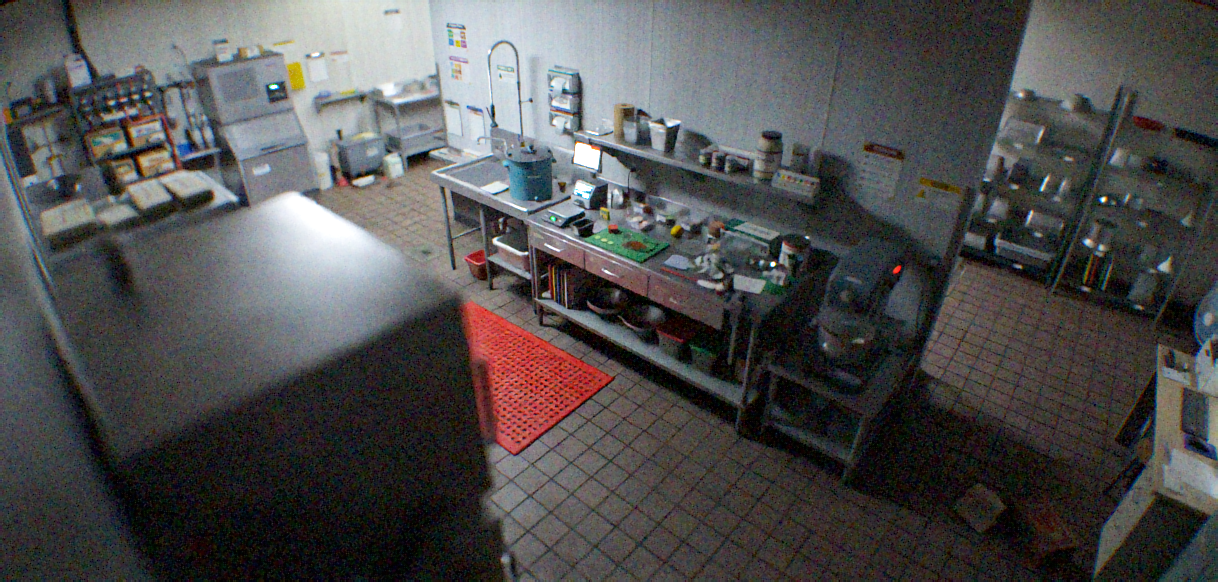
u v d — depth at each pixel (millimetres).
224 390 989
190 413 935
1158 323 4668
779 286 3290
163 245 1454
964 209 2890
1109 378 4034
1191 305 4665
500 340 4318
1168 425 2560
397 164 7099
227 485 1000
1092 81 4585
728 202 3815
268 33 5981
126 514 937
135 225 1991
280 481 1086
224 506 1007
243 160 5583
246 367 1045
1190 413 2604
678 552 2870
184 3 5248
